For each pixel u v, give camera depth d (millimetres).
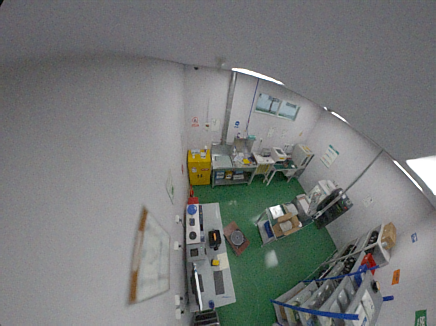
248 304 1400
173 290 680
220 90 2031
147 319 258
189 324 800
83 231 139
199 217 1706
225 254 1451
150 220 552
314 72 163
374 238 1116
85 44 66
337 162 2493
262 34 102
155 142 711
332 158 2650
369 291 418
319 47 73
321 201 2612
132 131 412
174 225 1117
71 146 125
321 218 2859
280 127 2974
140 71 399
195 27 110
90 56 124
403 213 748
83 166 163
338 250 2054
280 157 3082
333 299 665
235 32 116
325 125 2807
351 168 2070
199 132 2544
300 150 3342
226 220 2574
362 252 1033
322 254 2123
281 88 2212
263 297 1496
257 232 2473
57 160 90
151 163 645
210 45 214
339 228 2276
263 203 3102
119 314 148
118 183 315
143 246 421
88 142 178
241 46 181
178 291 794
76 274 85
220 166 2709
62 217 91
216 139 2788
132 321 180
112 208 268
